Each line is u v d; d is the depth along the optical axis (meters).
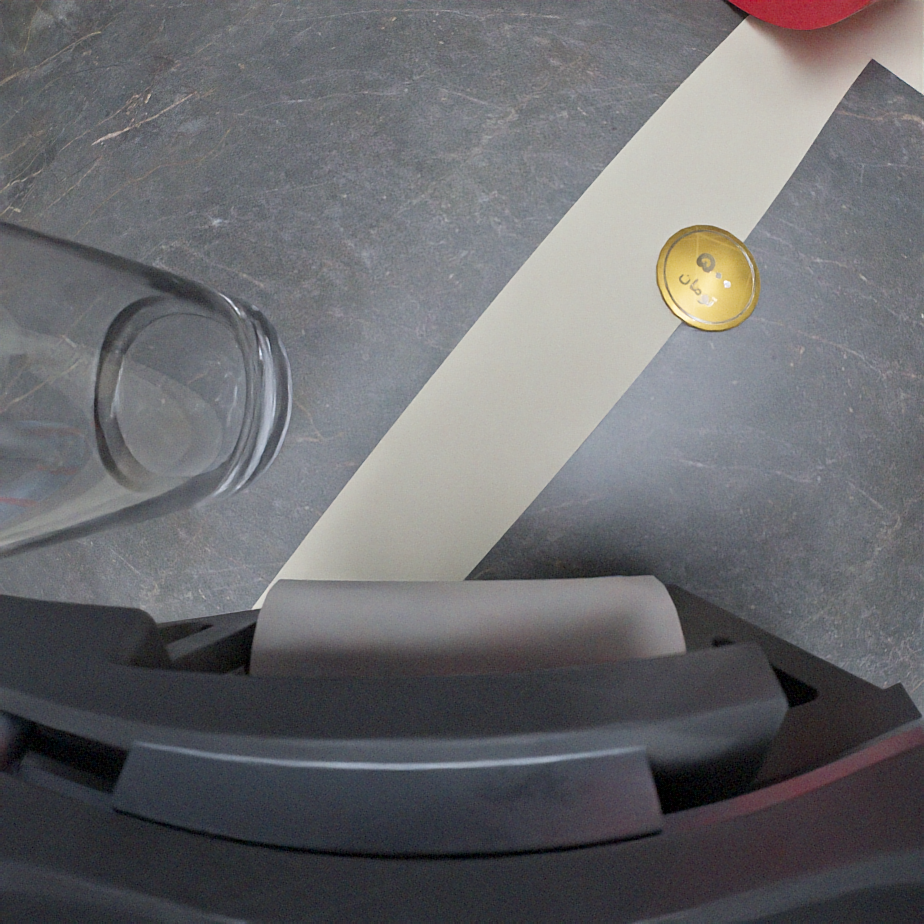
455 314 0.140
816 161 0.117
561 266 0.134
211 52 0.150
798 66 0.114
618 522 0.135
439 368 0.141
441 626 0.080
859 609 0.123
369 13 0.139
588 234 0.132
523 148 0.134
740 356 0.127
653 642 0.077
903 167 0.110
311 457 0.149
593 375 0.134
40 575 0.175
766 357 0.125
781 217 0.122
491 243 0.137
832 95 0.113
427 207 0.139
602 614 0.080
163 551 0.161
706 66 0.121
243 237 0.150
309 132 0.145
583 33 0.127
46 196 0.168
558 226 0.133
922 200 0.110
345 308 0.145
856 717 0.059
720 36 0.119
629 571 0.135
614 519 0.135
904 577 0.119
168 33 0.154
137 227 0.158
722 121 0.122
